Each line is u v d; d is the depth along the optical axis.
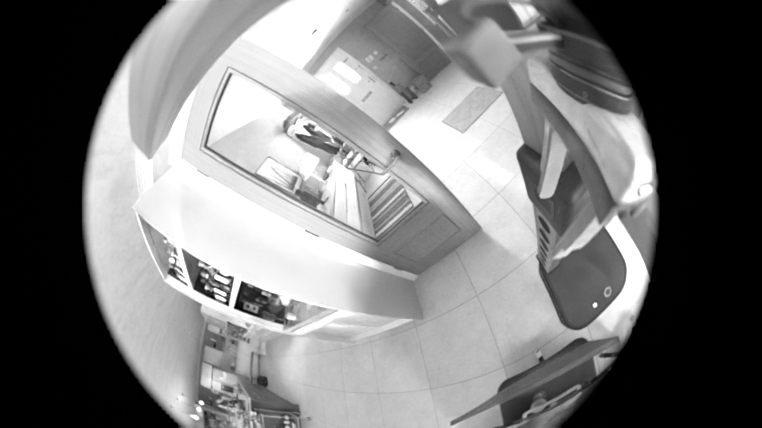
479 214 1.355
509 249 1.013
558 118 0.064
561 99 0.050
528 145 0.211
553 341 0.430
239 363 3.503
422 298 1.414
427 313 1.295
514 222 1.059
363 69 3.400
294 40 1.596
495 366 0.637
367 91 3.769
